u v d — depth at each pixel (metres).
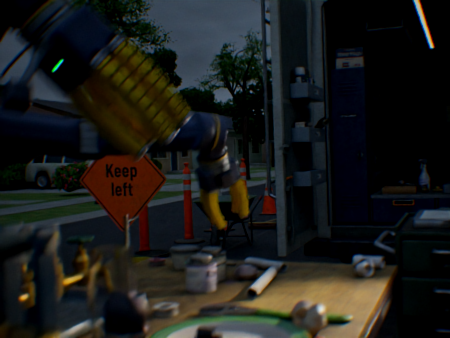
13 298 0.493
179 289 1.489
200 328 0.822
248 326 1.106
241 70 26.076
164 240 8.411
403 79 8.142
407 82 8.174
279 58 3.936
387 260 4.861
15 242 0.464
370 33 5.040
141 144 0.698
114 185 6.124
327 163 4.872
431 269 2.044
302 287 1.464
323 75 4.859
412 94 8.156
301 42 4.461
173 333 1.060
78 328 1.117
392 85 7.225
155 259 1.843
